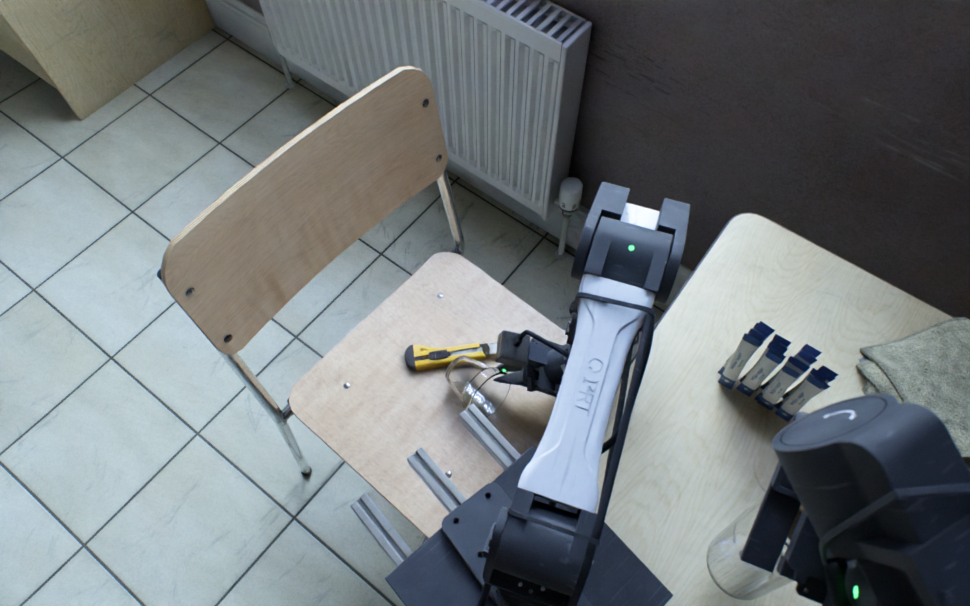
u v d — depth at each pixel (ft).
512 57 4.263
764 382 2.589
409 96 3.045
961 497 0.894
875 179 3.595
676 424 2.506
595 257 1.978
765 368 2.327
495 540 1.821
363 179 3.132
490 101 4.675
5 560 4.567
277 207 2.831
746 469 2.429
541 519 1.795
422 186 3.446
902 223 3.682
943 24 2.879
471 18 4.245
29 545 4.610
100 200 5.979
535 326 3.768
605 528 2.242
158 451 4.922
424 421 3.505
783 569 1.328
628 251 1.980
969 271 3.635
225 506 4.742
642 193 4.839
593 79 4.353
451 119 5.178
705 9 3.511
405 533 4.666
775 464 2.439
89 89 6.304
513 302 3.839
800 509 1.483
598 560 2.195
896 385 2.488
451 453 3.426
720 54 3.645
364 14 4.907
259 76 6.712
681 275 5.167
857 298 2.768
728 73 3.698
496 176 5.328
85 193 6.013
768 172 4.008
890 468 0.880
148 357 5.272
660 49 3.866
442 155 3.410
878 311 2.740
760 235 2.911
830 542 0.972
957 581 0.871
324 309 5.487
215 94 6.592
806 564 1.300
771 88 3.598
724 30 3.529
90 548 4.601
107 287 5.564
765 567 1.393
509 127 4.793
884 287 2.794
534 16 3.998
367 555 4.597
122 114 6.459
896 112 3.265
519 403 3.556
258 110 6.499
